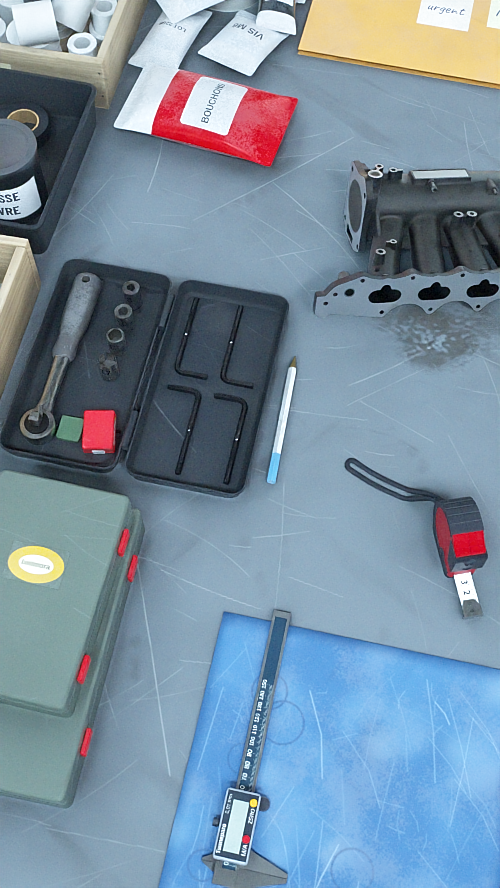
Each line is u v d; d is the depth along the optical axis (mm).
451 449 1005
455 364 1050
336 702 888
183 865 827
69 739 830
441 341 1062
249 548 955
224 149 1148
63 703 804
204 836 837
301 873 825
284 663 904
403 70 1240
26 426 986
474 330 1069
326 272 1101
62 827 841
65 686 810
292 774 860
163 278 1075
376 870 827
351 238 1113
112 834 839
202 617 924
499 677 900
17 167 1050
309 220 1134
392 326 1070
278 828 841
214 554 952
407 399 1030
